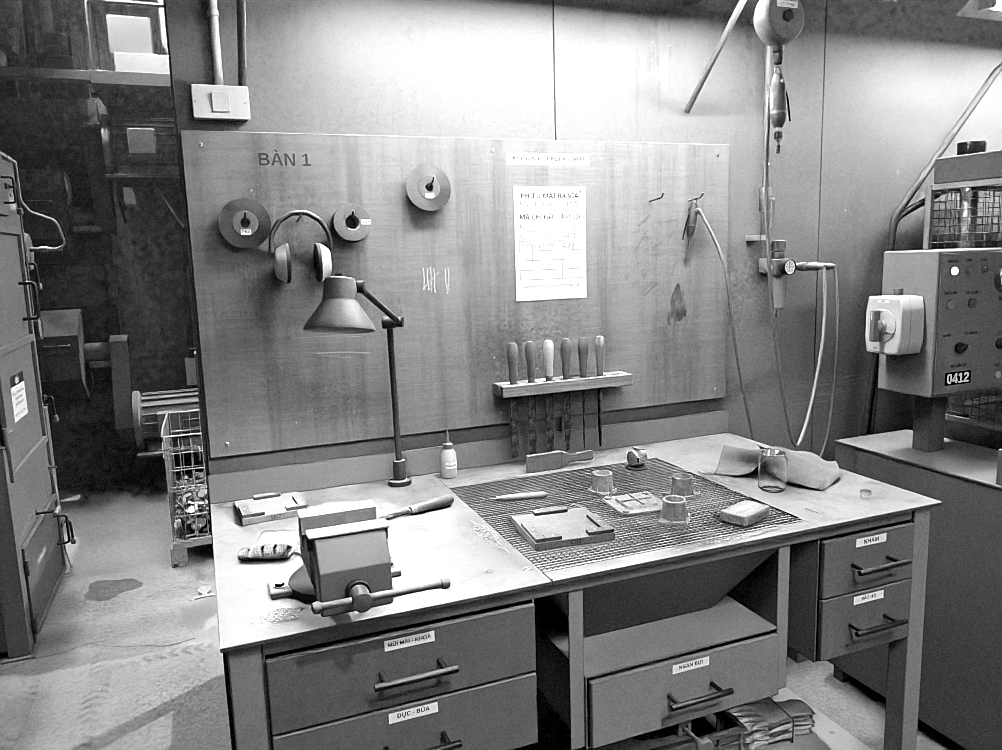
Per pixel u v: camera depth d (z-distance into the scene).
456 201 1.958
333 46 1.813
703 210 2.237
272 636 1.183
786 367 2.450
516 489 1.878
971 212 2.368
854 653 2.451
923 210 2.577
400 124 1.896
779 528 1.565
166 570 3.608
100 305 4.836
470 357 2.030
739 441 2.261
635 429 2.247
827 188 2.414
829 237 2.444
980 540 2.011
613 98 2.100
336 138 1.828
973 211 2.368
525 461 2.117
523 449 2.120
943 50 2.515
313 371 1.882
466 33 1.926
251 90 1.760
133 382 5.025
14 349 2.977
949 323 2.085
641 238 2.173
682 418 2.303
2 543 2.764
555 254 2.079
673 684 1.498
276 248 1.812
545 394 2.076
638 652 1.516
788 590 1.600
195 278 1.755
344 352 1.904
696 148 2.200
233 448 1.837
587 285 2.129
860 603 1.659
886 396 2.629
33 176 4.315
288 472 1.889
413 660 1.284
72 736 2.364
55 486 3.531
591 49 2.056
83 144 4.247
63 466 4.939
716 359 2.325
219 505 1.819
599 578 1.416
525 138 2.021
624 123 2.122
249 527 1.664
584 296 2.129
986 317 2.136
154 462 5.138
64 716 2.469
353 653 1.243
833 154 2.405
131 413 4.579
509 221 2.019
